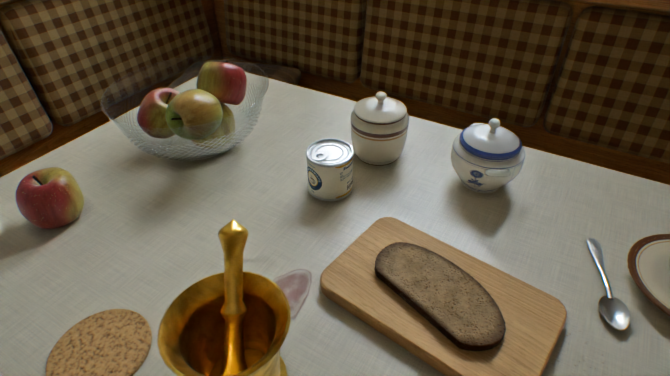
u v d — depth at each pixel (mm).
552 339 416
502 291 460
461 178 607
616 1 938
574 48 1032
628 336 436
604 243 535
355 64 1348
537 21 1045
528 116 1147
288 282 490
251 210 587
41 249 534
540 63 1079
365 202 598
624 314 450
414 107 1383
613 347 426
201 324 371
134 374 409
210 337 384
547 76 1087
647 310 459
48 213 537
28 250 533
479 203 595
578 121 1091
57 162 678
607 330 441
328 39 1348
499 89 1155
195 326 365
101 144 717
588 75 1039
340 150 592
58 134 1238
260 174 650
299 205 594
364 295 457
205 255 524
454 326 417
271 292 362
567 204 592
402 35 1225
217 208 591
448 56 1186
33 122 1110
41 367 415
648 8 918
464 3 1109
